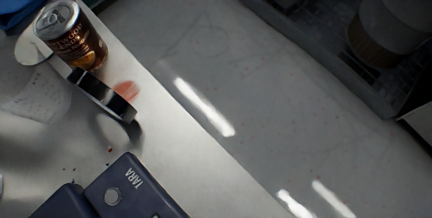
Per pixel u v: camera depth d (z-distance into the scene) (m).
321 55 1.363
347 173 1.203
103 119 0.369
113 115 0.372
